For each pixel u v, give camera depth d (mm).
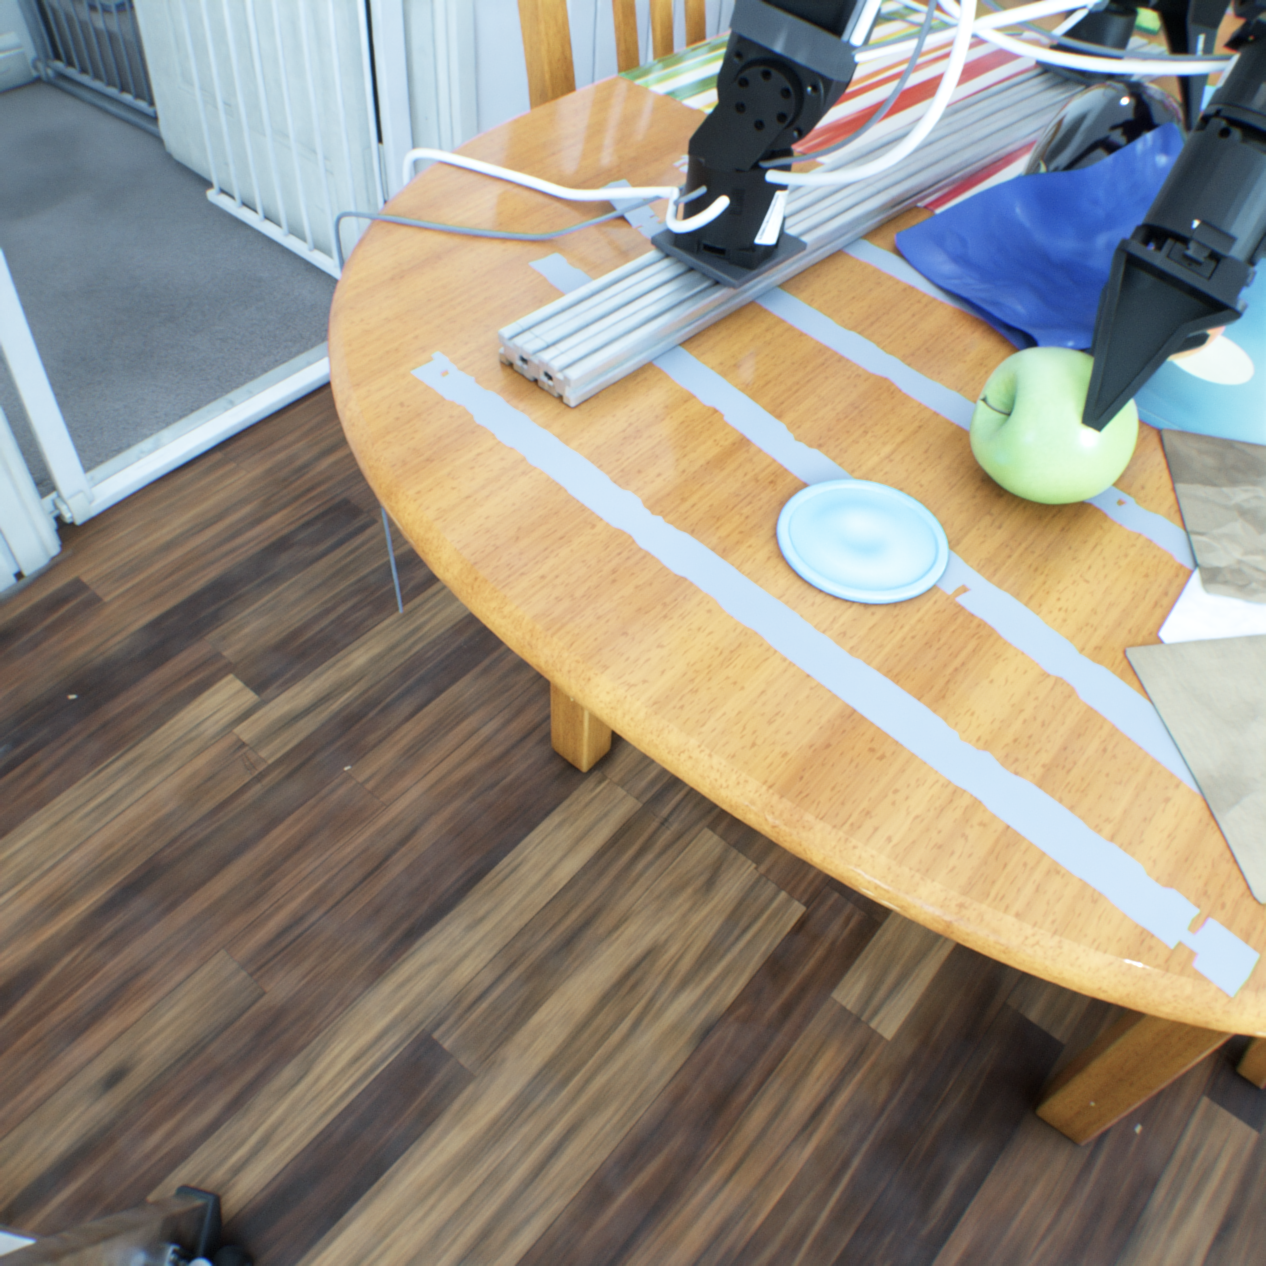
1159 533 538
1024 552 523
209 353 1804
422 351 599
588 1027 1105
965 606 497
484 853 1226
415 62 1578
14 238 2037
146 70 2308
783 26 514
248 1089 1041
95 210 2112
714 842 1254
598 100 828
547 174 742
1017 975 1170
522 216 702
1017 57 964
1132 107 654
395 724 1335
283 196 1993
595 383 577
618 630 474
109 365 1771
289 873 1195
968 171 776
